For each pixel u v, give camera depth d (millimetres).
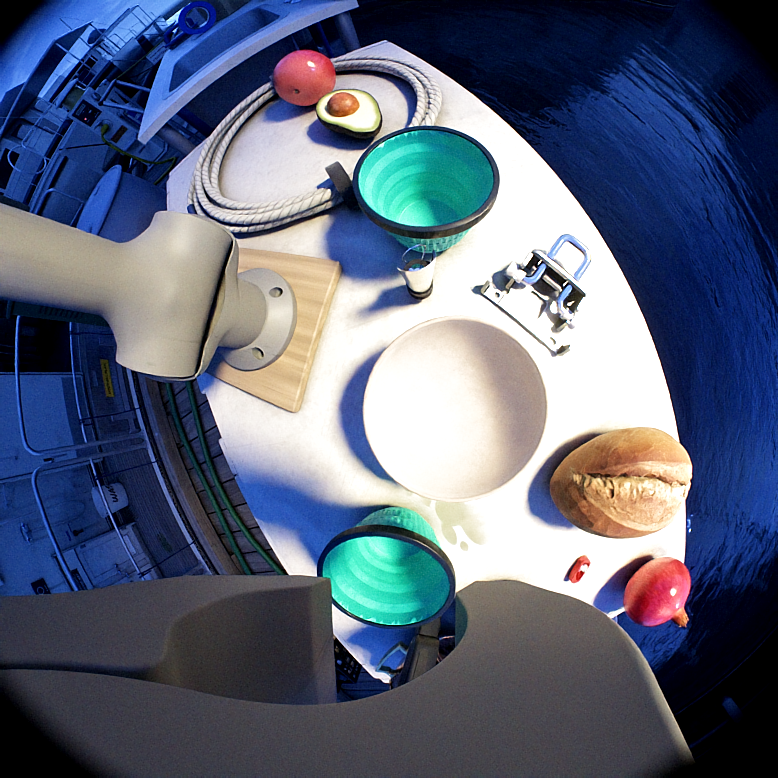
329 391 249
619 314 192
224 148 275
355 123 215
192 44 277
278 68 184
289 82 200
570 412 204
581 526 155
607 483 144
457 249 225
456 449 208
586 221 197
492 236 218
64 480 1178
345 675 887
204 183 266
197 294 144
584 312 201
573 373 204
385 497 238
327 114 217
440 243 186
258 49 222
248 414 269
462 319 168
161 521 1387
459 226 150
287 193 263
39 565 596
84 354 1679
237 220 246
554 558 201
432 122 209
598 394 198
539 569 204
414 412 218
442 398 222
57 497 1045
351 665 994
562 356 206
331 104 203
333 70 205
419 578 197
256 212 247
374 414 190
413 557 226
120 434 1483
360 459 243
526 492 211
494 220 217
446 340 195
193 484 1285
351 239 246
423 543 153
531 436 167
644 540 176
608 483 143
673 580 113
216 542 1165
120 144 1089
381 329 239
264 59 281
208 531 1161
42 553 675
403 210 232
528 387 174
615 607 176
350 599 177
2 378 770
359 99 209
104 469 1594
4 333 1306
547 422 155
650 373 184
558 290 189
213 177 271
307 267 240
